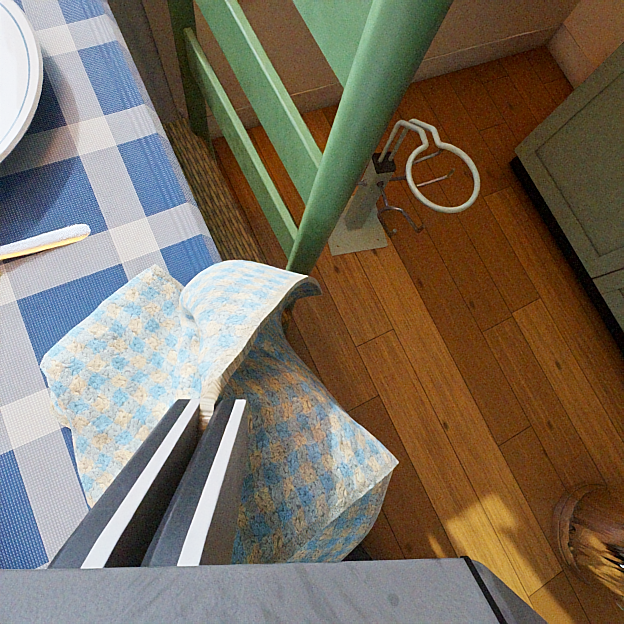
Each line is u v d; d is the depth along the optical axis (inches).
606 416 42.60
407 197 45.03
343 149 8.03
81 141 8.81
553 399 41.97
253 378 5.67
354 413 37.82
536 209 47.98
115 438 6.86
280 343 9.47
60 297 7.92
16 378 7.43
